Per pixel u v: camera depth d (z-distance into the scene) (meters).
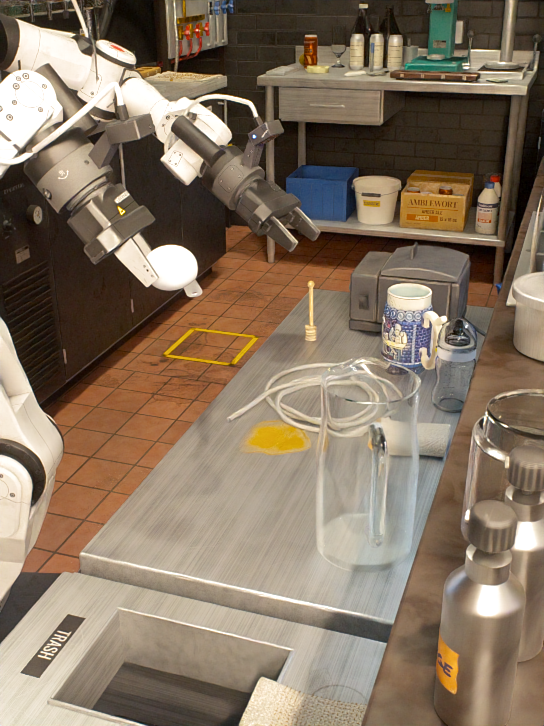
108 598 0.965
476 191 4.550
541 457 0.430
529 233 1.159
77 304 3.007
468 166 4.513
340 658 0.879
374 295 1.591
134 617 0.942
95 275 3.097
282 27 4.540
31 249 2.707
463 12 4.232
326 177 4.557
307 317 1.700
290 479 1.179
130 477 2.644
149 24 4.698
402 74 3.873
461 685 0.412
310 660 0.877
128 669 1.024
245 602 0.981
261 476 1.186
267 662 0.904
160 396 3.125
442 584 0.525
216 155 1.480
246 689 0.930
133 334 3.612
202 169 1.525
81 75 1.612
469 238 4.060
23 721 0.811
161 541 1.057
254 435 1.286
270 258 4.435
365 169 4.695
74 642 0.904
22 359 2.738
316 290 1.835
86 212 1.074
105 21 4.118
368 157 4.664
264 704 0.807
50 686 0.850
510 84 3.734
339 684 0.848
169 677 1.007
